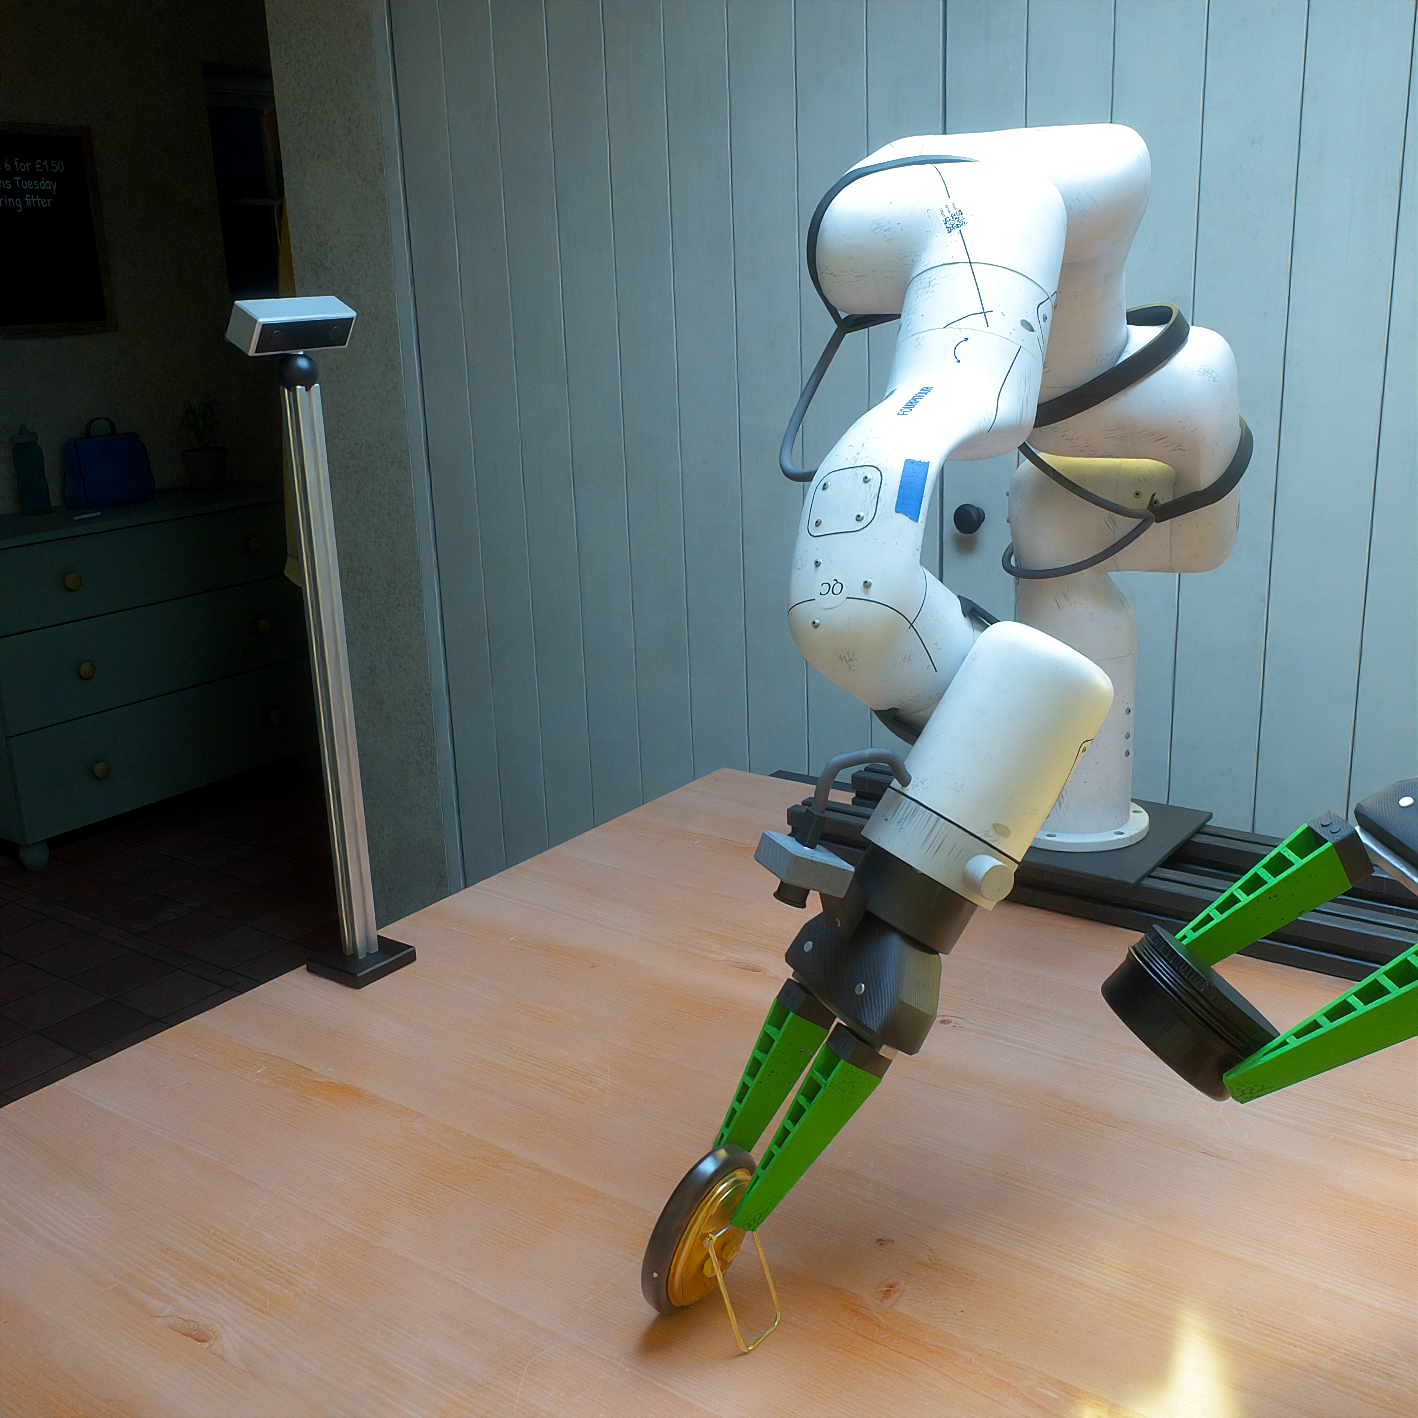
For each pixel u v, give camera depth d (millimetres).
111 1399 732
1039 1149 907
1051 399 1097
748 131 1795
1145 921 1183
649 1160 910
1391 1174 870
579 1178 895
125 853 3743
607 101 1905
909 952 739
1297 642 1560
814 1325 764
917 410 793
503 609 2235
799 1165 747
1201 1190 862
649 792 2151
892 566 748
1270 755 1606
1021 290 840
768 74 1761
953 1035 1042
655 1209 863
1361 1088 959
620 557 2076
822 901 763
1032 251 847
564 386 2061
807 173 1763
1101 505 1138
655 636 2073
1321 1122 924
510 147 2015
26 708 3532
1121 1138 915
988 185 855
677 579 2026
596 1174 898
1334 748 1564
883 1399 713
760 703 1994
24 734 3537
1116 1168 885
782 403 1860
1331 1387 710
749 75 1776
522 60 1968
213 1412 721
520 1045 1051
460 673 2324
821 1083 738
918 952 743
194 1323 783
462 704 2339
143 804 3817
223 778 4000
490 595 2244
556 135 1965
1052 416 1103
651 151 1884
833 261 893
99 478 3808
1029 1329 756
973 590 1767
